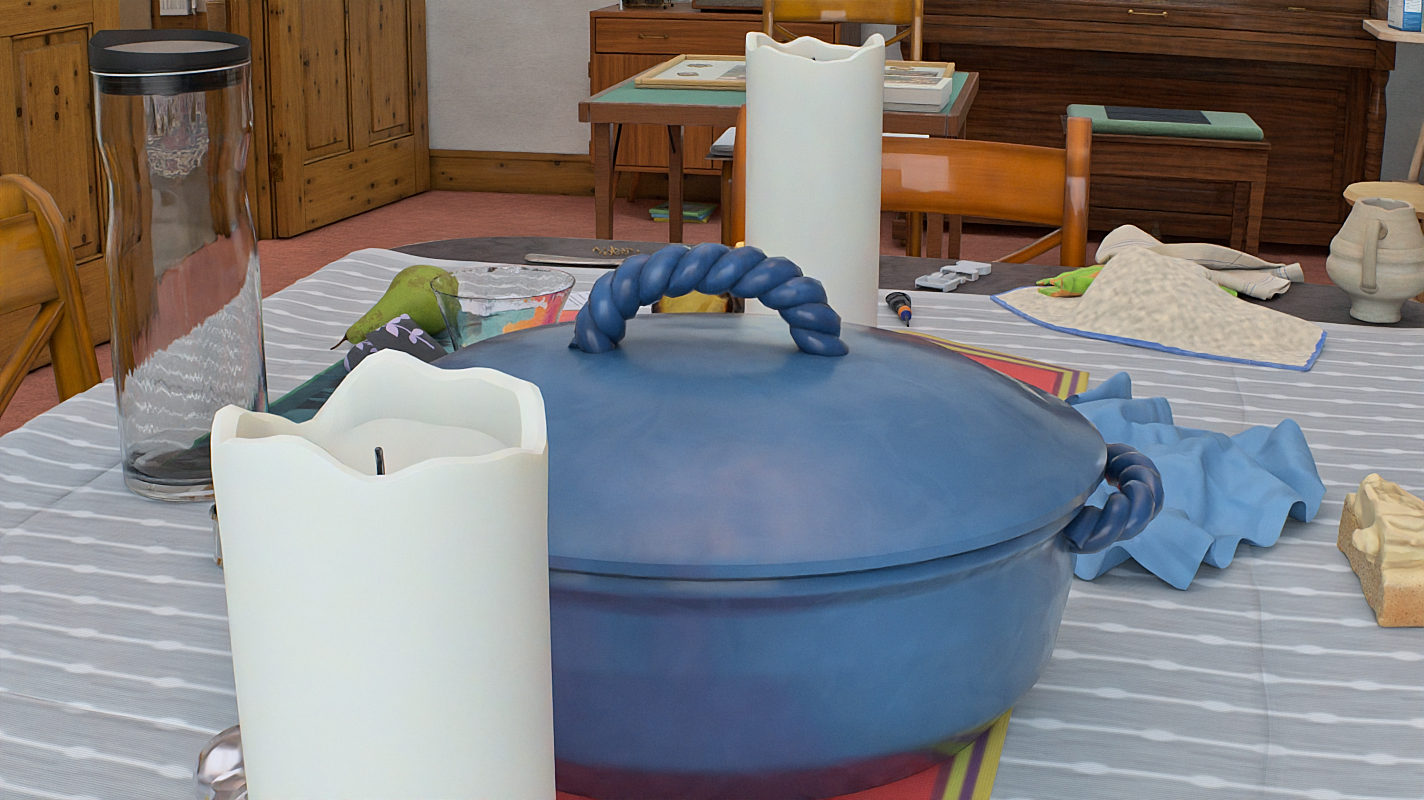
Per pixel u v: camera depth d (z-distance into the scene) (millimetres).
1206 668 823
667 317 824
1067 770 731
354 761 444
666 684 655
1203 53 4933
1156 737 758
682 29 5467
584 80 6047
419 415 501
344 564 428
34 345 1589
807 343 755
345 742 443
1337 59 4840
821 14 4423
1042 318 1452
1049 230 5632
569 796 711
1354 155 5157
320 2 5456
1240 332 1373
